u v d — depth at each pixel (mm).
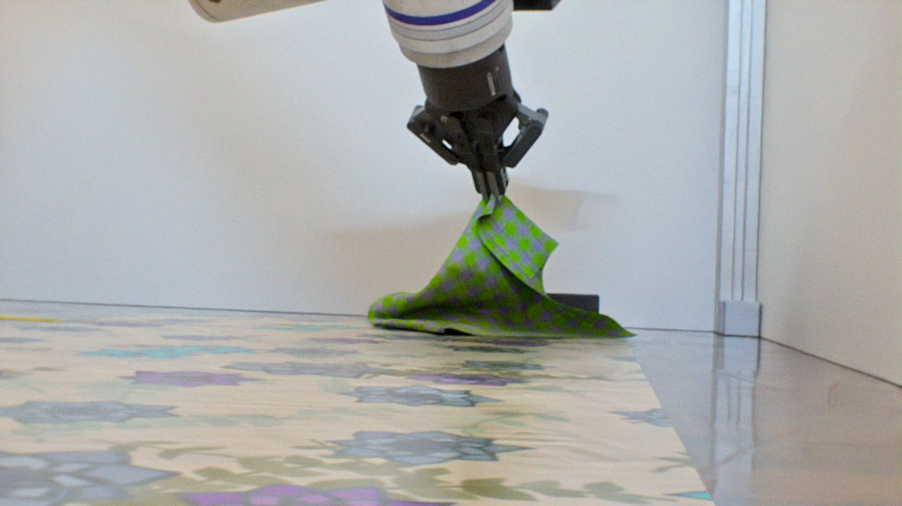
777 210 1052
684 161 1219
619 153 1229
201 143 1293
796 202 953
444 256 1252
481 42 845
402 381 517
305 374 532
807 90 921
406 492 261
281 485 263
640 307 1222
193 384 471
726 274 1171
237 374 514
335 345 746
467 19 823
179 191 1295
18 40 1326
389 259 1260
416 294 992
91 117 1311
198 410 390
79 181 1311
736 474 308
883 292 655
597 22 1236
